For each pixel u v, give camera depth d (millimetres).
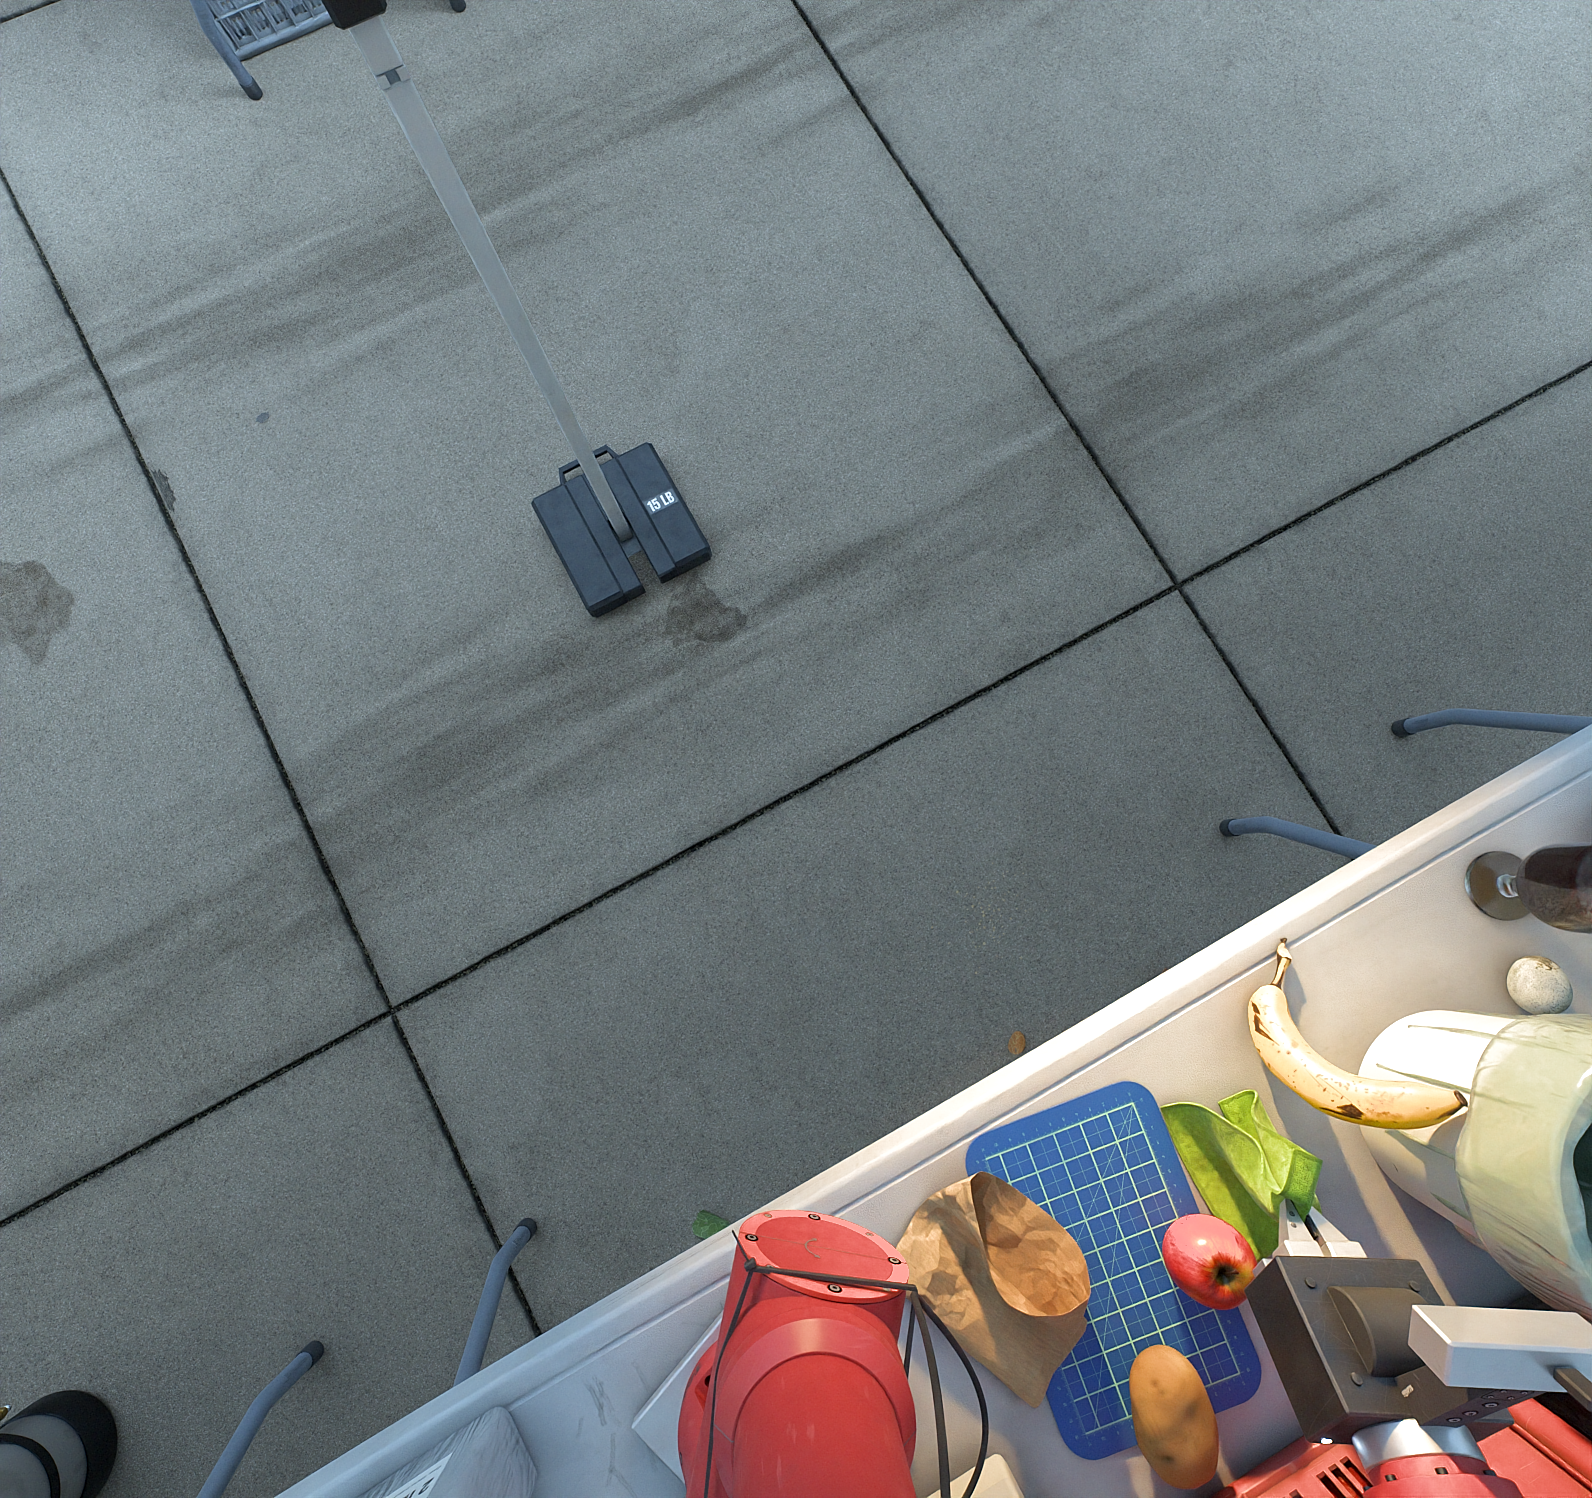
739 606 1549
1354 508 1581
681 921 1458
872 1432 392
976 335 1639
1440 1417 463
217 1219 1381
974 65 1739
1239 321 1644
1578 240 1671
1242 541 1570
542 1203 1385
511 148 1707
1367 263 1664
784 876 1471
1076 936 1454
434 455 1598
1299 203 1686
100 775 1499
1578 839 745
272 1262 1370
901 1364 465
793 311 1647
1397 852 746
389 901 1463
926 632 1541
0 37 1743
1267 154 1704
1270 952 729
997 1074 744
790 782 1497
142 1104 1410
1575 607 1550
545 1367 677
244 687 1535
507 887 1467
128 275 1660
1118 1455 667
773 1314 470
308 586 1556
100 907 1462
